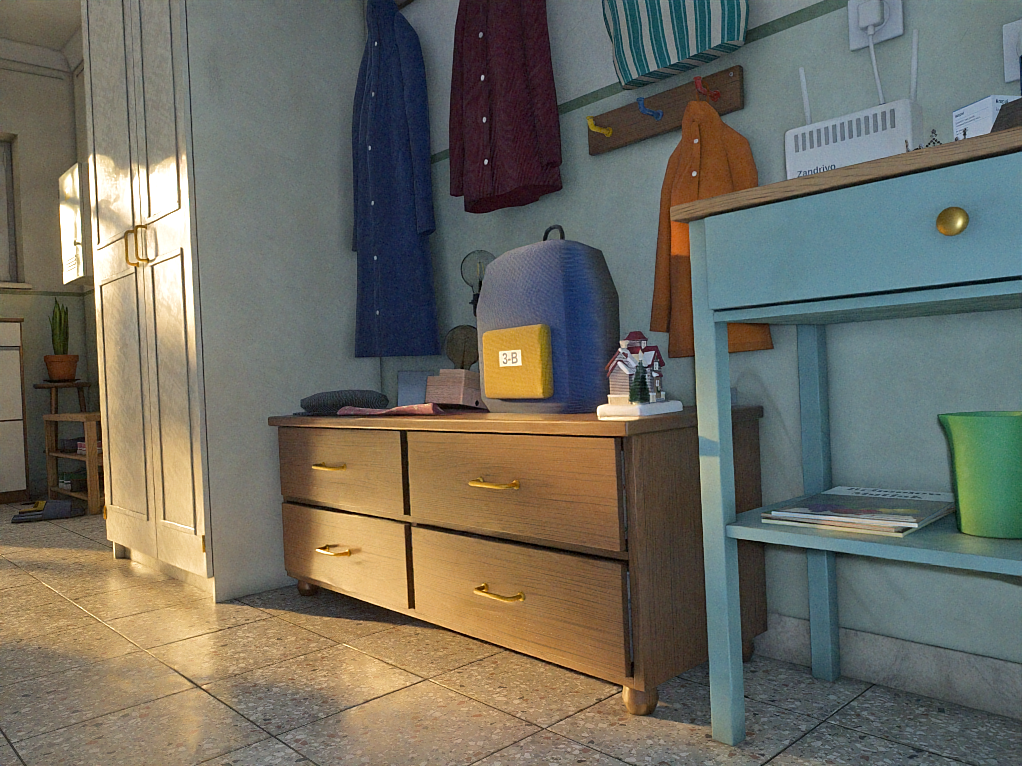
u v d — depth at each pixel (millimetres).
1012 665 1164
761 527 1090
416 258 2048
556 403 1462
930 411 1240
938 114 1216
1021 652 1161
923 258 893
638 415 1276
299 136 2204
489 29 1784
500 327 1583
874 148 1146
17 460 4147
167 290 2121
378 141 2105
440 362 2157
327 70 2271
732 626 1125
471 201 1817
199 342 1998
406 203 2058
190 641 1710
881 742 1114
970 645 1211
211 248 2025
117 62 2352
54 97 4572
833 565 1345
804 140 1220
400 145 2065
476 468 1448
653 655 1219
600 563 1235
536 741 1165
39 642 1752
